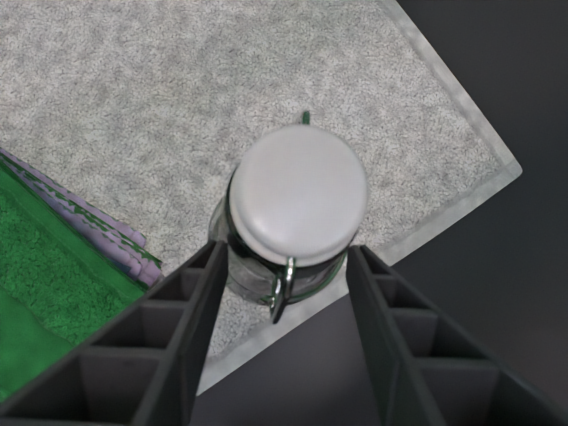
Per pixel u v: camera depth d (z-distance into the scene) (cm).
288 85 24.5
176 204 22.4
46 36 23.8
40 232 17.2
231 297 21.6
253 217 7.0
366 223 23.1
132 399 6.2
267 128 23.8
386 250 22.9
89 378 6.0
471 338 6.6
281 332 21.5
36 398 5.2
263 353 21.5
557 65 26.8
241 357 21.1
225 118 23.7
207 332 8.0
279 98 24.2
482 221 24.1
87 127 22.9
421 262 23.3
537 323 23.1
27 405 5.1
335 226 7.1
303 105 24.3
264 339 21.3
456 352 6.8
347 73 25.0
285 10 25.5
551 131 25.8
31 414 5.1
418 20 26.6
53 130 22.7
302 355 21.7
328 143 7.4
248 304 21.6
